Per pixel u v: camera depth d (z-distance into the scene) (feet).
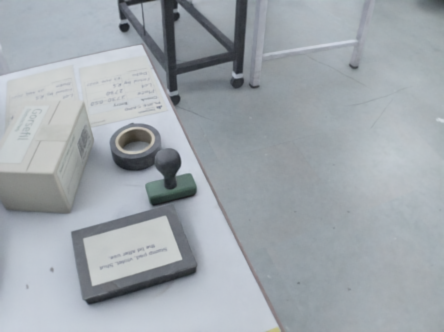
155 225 1.159
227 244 1.175
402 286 3.937
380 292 3.895
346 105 6.215
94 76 1.803
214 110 6.018
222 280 1.088
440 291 3.869
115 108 1.630
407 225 4.525
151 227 1.154
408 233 4.440
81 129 1.330
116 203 1.274
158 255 1.086
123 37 7.681
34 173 1.098
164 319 0.999
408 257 4.200
